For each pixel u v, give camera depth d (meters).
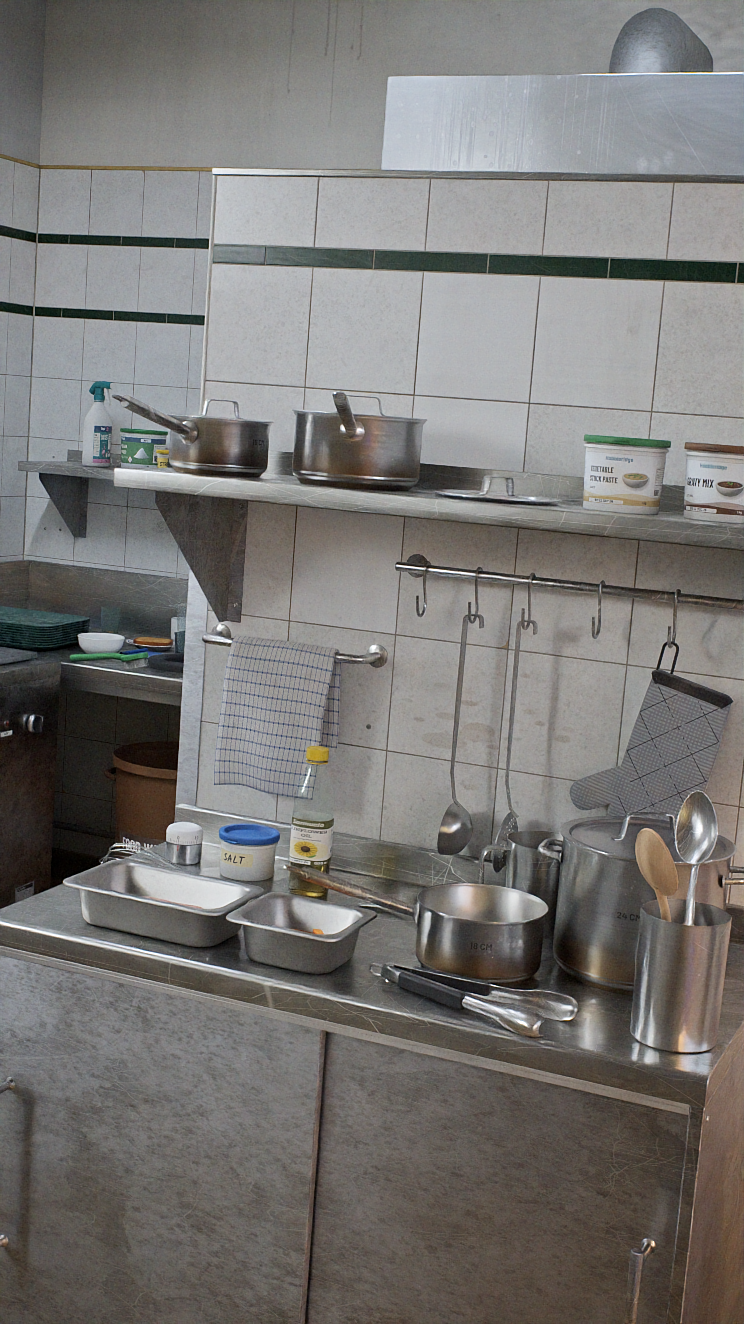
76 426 5.503
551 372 2.635
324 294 2.775
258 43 5.106
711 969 2.097
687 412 2.556
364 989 2.256
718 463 2.319
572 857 2.339
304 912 2.426
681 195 2.525
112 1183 2.413
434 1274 2.246
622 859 2.270
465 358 2.689
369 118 4.989
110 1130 2.404
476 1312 2.227
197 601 2.931
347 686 2.836
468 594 2.731
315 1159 2.286
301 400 2.813
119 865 2.541
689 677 2.599
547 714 2.699
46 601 5.564
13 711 4.487
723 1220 2.306
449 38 4.864
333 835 2.832
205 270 5.252
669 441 2.399
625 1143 2.117
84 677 4.706
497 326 2.662
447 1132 2.215
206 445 2.603
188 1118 2.348
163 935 2.384
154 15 5.236
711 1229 2.214
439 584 2.749
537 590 2.683
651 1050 2.112
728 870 2.338
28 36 5.321
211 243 2.846
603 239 2.579
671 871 2.034
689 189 2.519
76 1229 2.448
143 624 5.423
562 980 2.353
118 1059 2.385
